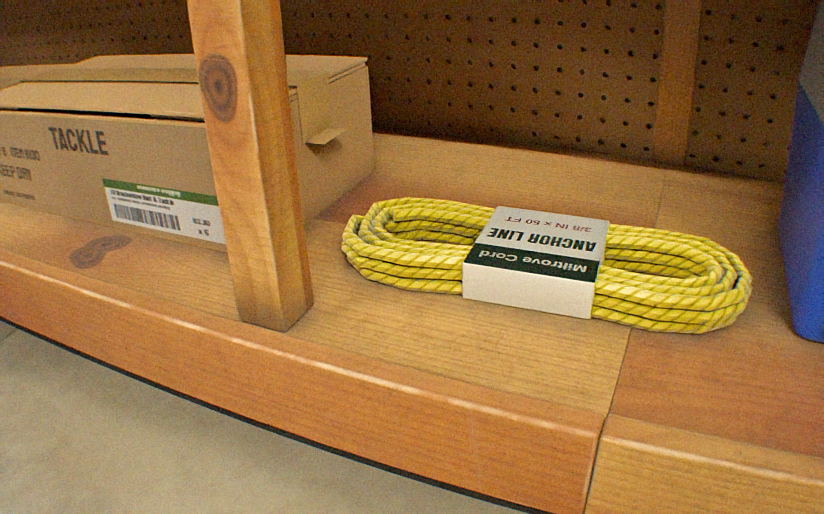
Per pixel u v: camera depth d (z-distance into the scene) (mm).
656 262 455
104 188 558
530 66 680
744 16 558
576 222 478
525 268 423
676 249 444
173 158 500
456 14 687
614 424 308
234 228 395
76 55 973
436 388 341
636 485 306
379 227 488
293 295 421
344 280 478
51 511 427
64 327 484
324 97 550
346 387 362
